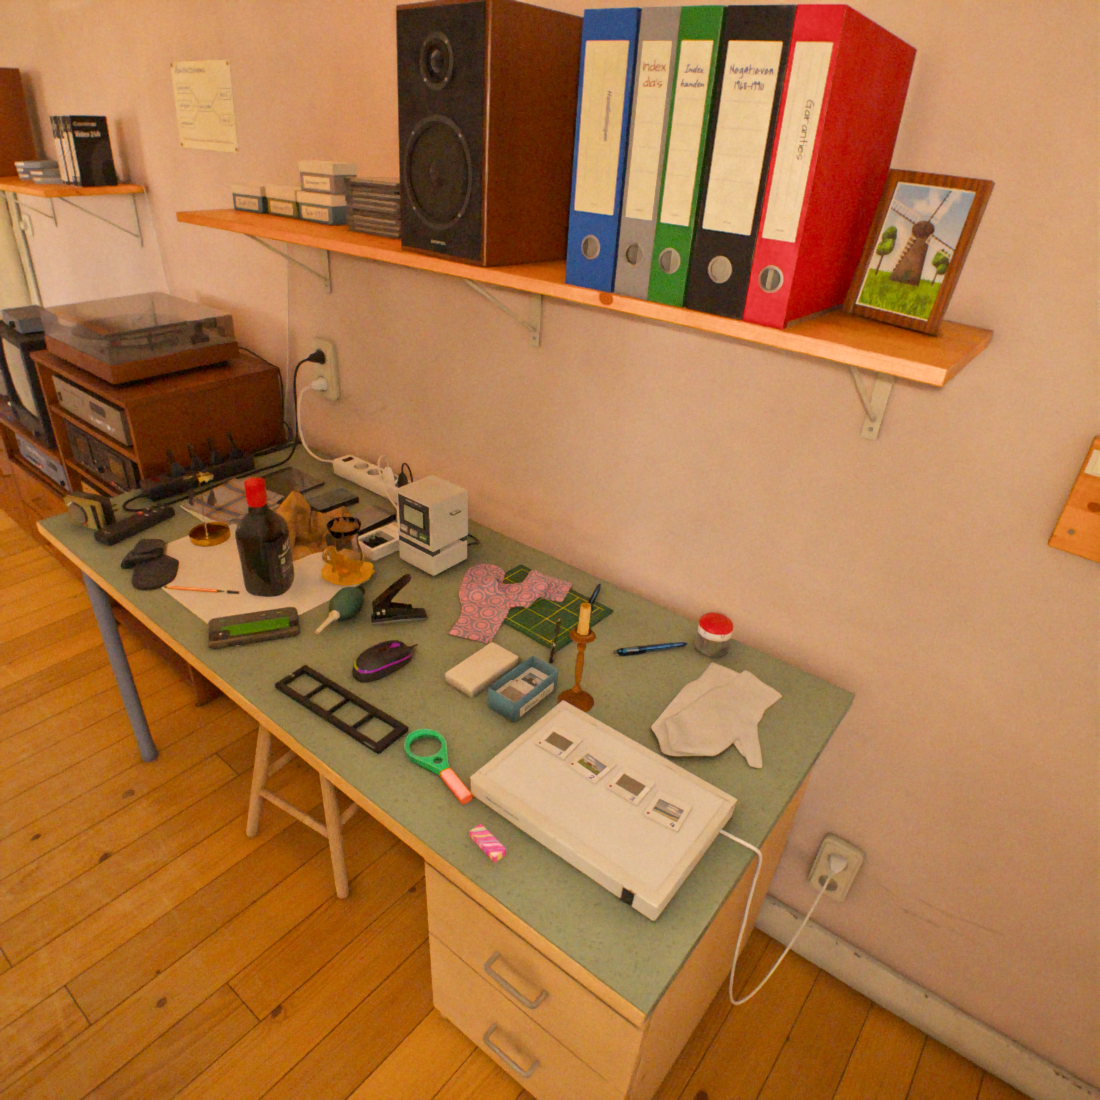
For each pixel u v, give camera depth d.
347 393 1.853
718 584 1.361
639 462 1.369
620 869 0.862
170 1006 1.383
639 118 0.824
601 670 1.242
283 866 1.685
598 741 1.048
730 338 1.164
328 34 1.440
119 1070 1.271
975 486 1.016
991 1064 1.350
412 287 1.566
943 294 0.835
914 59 0.857
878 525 1.128
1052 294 0.873
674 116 0.797
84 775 1.864
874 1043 1.410
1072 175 0.813
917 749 1.228
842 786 1.355
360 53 1.408
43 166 2.196
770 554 1.268
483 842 0.911
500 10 0.893
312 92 1.531
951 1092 1.330
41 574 2.656
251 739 2.027
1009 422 0.958
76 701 2.098
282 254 1.609
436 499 1.396
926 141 0.894
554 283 0.978
